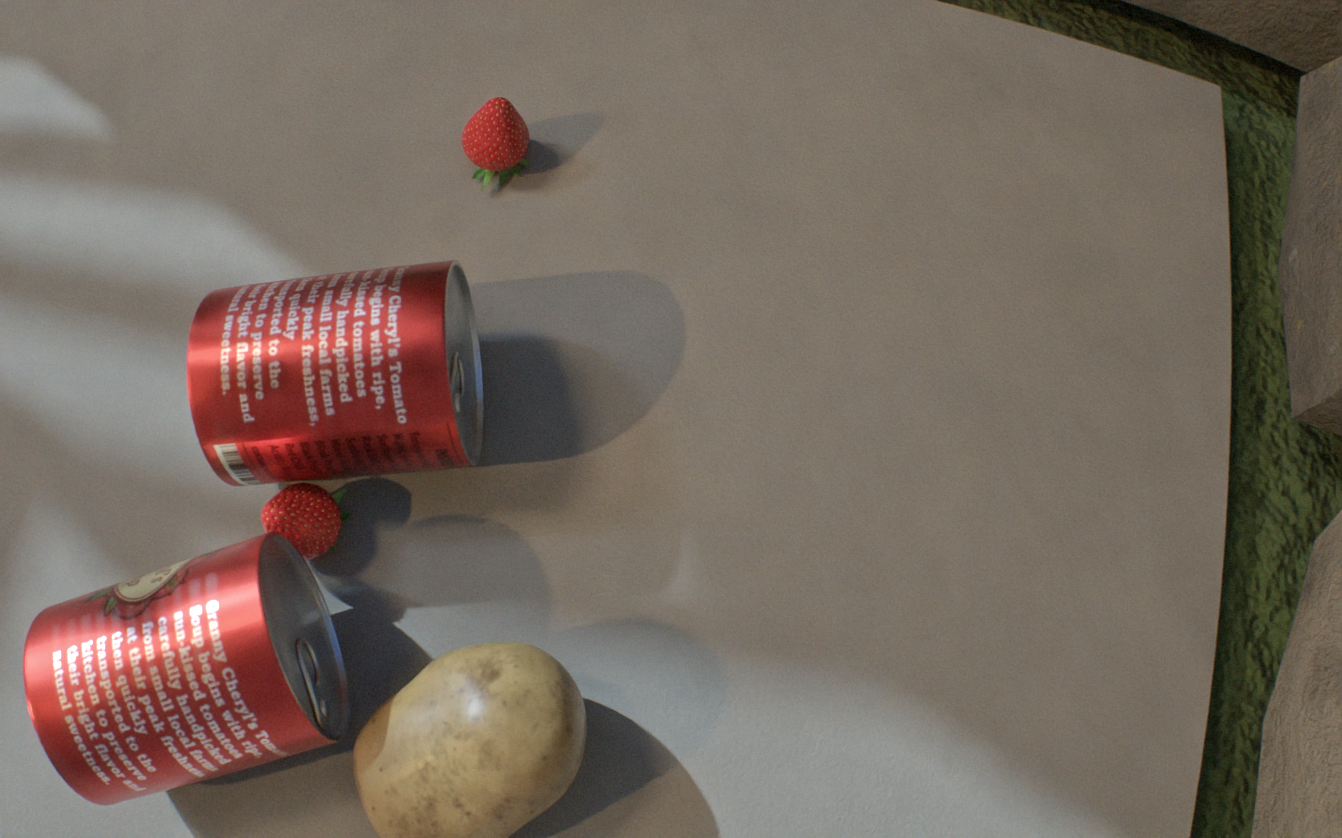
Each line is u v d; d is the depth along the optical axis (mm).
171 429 442
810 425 448
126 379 451
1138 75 531
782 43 529
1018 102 519
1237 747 432
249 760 339
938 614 417
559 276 473
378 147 501
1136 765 393
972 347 463
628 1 540
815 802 388
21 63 532
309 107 511
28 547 419
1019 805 387
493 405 449
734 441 444
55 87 523
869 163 500
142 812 377
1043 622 416
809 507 434
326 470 388
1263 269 531
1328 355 407
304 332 364
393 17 536
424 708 345
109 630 323
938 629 415
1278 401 500
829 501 435
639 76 519
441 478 436
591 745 396
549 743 337
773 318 467
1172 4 523
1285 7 485
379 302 370
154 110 513
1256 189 552
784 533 429
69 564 417
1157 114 521
